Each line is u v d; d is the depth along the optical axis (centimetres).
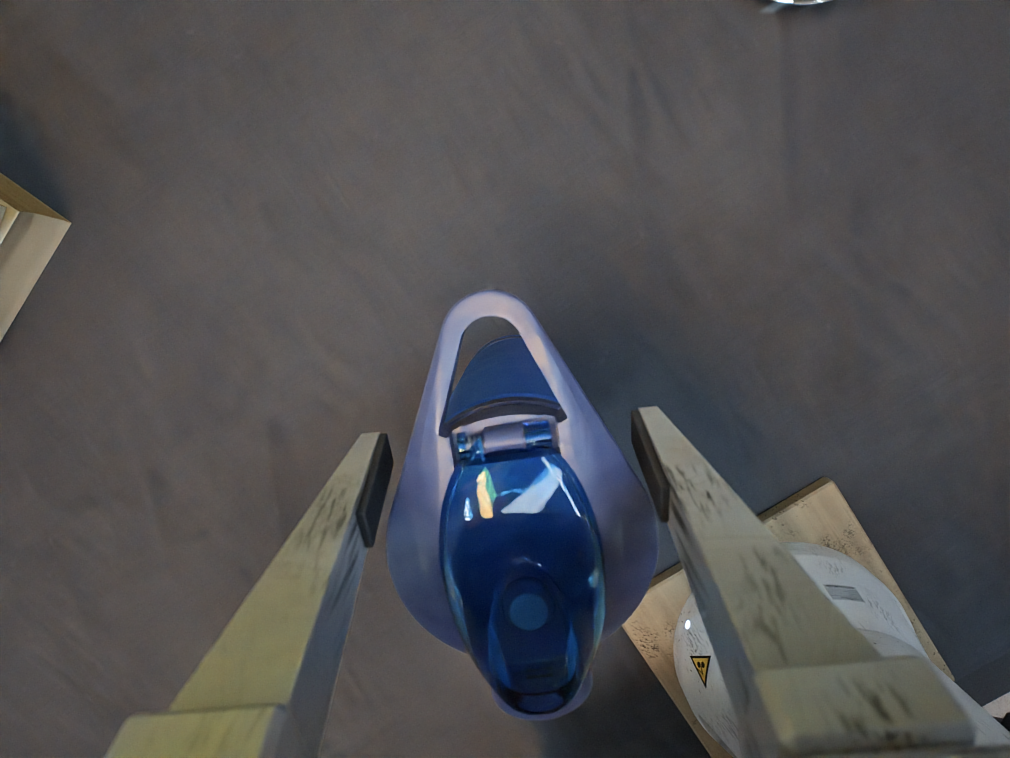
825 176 36.3
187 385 39.1
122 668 42.2
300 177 37.0
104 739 43.0
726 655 9.8
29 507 40.6
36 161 37.3
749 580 10.0
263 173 37.1
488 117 36.3
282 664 9.4
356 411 39.1
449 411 19.0
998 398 38.0
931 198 36.4
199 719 8.5
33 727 43.0
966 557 39.6
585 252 37.3
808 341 37.8
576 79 35.8
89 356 39.0
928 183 36.2
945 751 6.4
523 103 36.1
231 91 36.4
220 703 8.9
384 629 41.3
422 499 14.2
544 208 37.0
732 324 37.7
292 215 37.4
